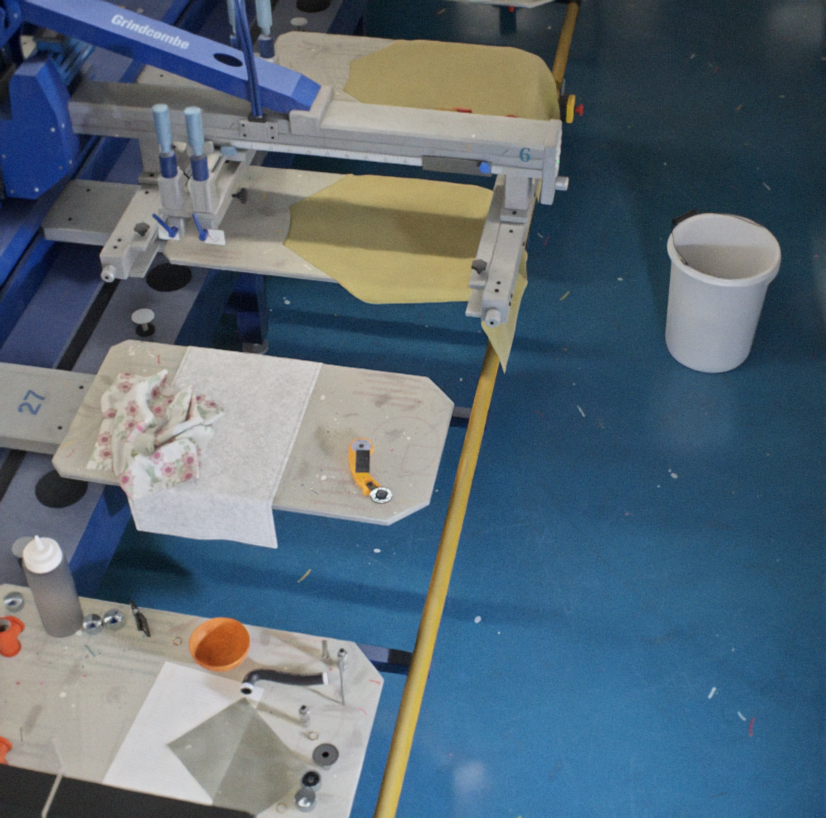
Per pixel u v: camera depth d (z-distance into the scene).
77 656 2.675
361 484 2.979
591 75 5.849
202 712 2.579
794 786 3.390
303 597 3.854
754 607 3.801
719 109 5.649
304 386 3.219
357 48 4.348
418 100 4.115
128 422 3.092
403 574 3.909
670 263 4.910
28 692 2.613
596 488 4.135
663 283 4.829
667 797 3.379
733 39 6.075
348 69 4.254
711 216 4.412
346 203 3.740
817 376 4.475
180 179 3.297
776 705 3.567
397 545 3.986
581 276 4.861
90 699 2.602
